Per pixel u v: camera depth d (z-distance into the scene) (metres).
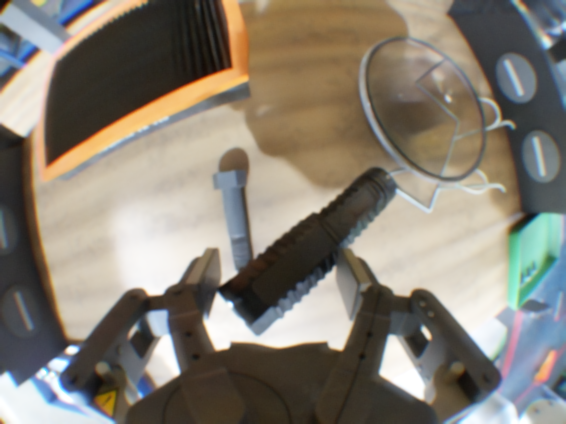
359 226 0.146
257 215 0.244
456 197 0.261
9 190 0.172
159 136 0.231
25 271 0.187
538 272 0.279
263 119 0.239
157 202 0.235
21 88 0.190
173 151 0.234
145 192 0.233
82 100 0.144
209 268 0.108
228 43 0.171
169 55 0.146
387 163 0.251
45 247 0.221
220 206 0.241
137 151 0.230
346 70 0.242
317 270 0.125
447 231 0.262
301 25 0.235
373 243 0.254
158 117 0.149
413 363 0.074
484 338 0.469
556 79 0.120
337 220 0.140
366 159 0.249
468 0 0.173
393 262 0.258
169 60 0.146
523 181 0.254
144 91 0.154
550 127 0.162
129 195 0.232
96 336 0.053
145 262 0.237
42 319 0.192
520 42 0.144
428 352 0.067
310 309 0.253
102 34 0.136
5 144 0.155
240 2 0.226
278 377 0.054
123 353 0.057
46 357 0.165
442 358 0.058
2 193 0.156
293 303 0.119
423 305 0.077
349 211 0.145
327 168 0.246
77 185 0.224
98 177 0.227
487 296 0.276
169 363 0.245
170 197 0.236
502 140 0.265
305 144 0.244
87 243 0.229
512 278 0.260
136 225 0.234
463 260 0.267
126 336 0.062
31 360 0.133
